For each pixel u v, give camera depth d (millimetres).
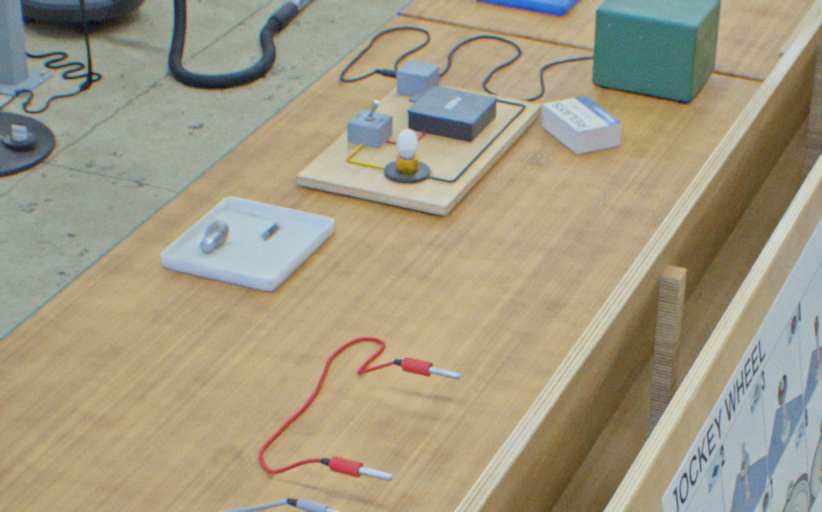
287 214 2122
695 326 1925
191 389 1842
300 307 1978
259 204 2127
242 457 1753
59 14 4730
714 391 1249
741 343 1299
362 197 2172
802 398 1463
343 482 1729
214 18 4940
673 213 1434
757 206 2147
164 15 4940
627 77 2439
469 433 1803
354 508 1697
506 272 2059
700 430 1227
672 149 2327
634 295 1362
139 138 4348
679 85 2421
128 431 1779
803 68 1840
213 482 1719
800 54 1707
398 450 1774
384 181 2185
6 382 1836
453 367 1897
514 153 2297
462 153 2254
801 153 2265
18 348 1887
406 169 2186
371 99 2404
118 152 4285
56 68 4633
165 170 4224
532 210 2179
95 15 4751
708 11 2417
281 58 4752
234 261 2044
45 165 4216
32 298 3748
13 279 3804
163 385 1845
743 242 2076
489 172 2252
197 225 2083
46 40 4773
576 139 2292
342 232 2115
